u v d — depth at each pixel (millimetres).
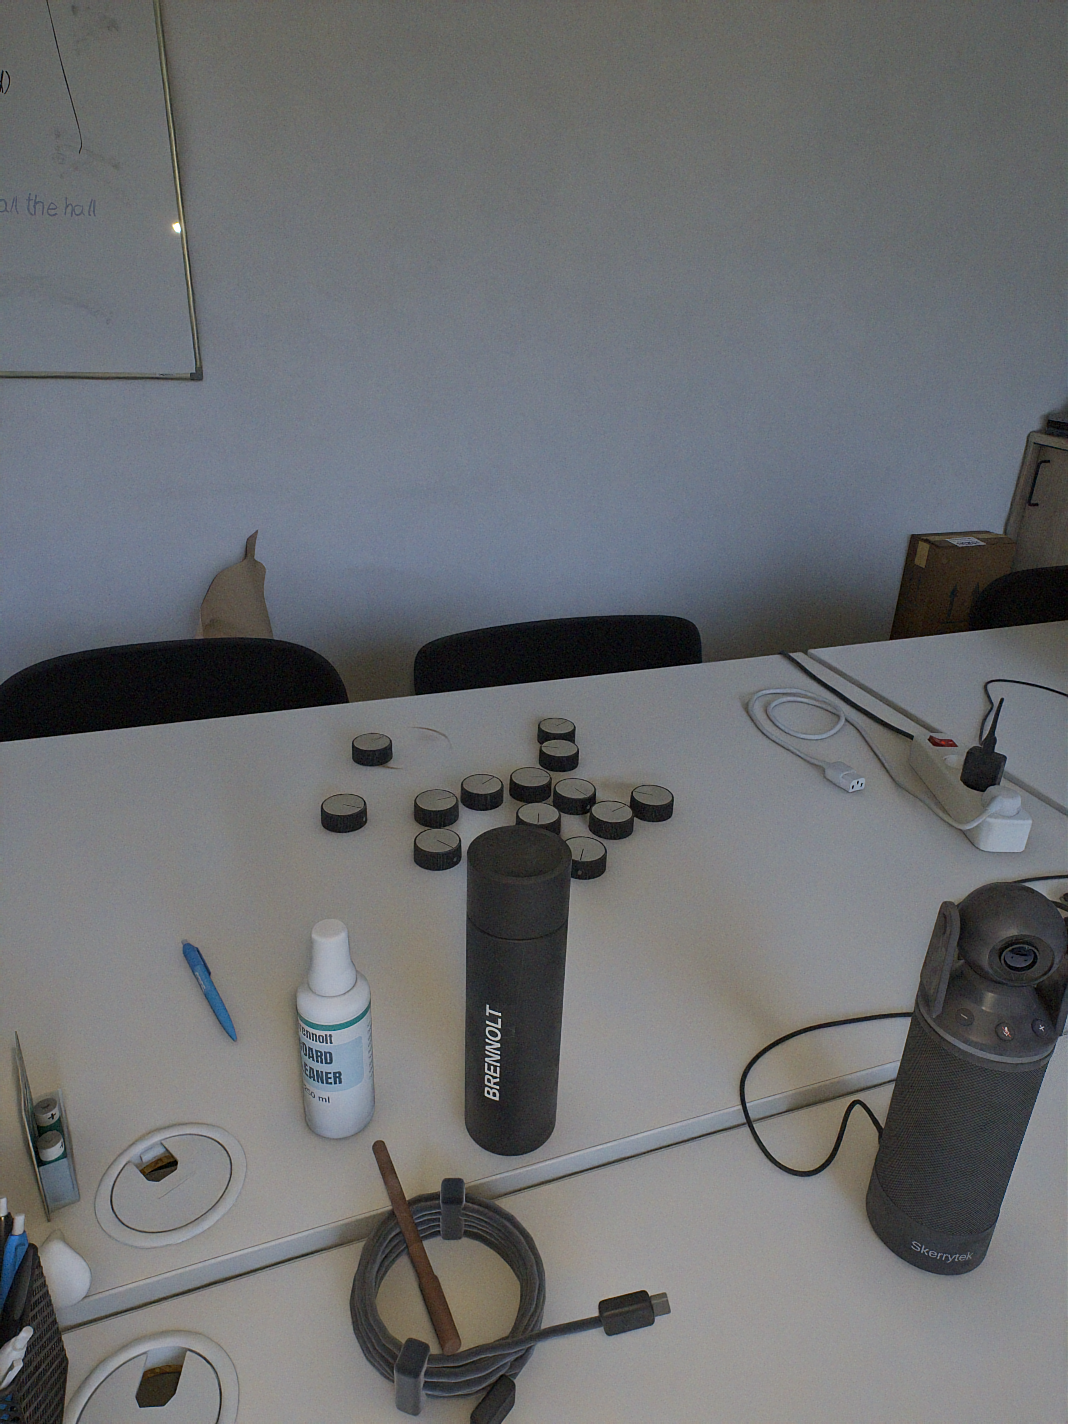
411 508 2437
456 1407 557
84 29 1848
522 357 2370
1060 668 1560
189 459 2228
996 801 1057
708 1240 655
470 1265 633
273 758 1207
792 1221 671
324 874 988
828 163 2413
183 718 1348
